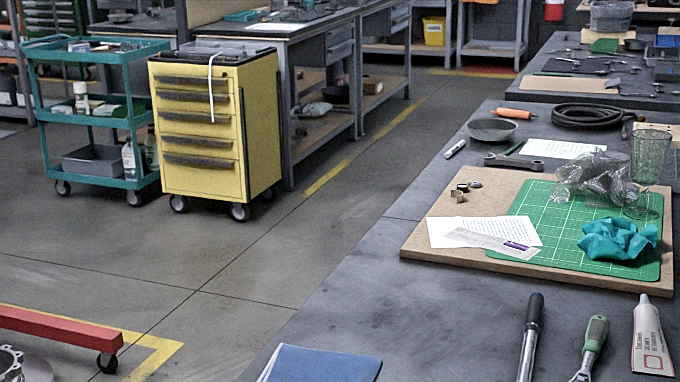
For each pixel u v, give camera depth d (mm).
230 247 3556
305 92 5830
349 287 1308
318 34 4467
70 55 3814
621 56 3109
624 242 1328
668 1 3732
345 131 5364
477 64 7520
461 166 1902
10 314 2684
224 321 2915
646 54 2956
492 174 1787
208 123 3641
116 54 3703
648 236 1372
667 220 1506
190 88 3611
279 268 3336
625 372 1053
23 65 5488
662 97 2444
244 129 3585
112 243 3629
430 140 5111
